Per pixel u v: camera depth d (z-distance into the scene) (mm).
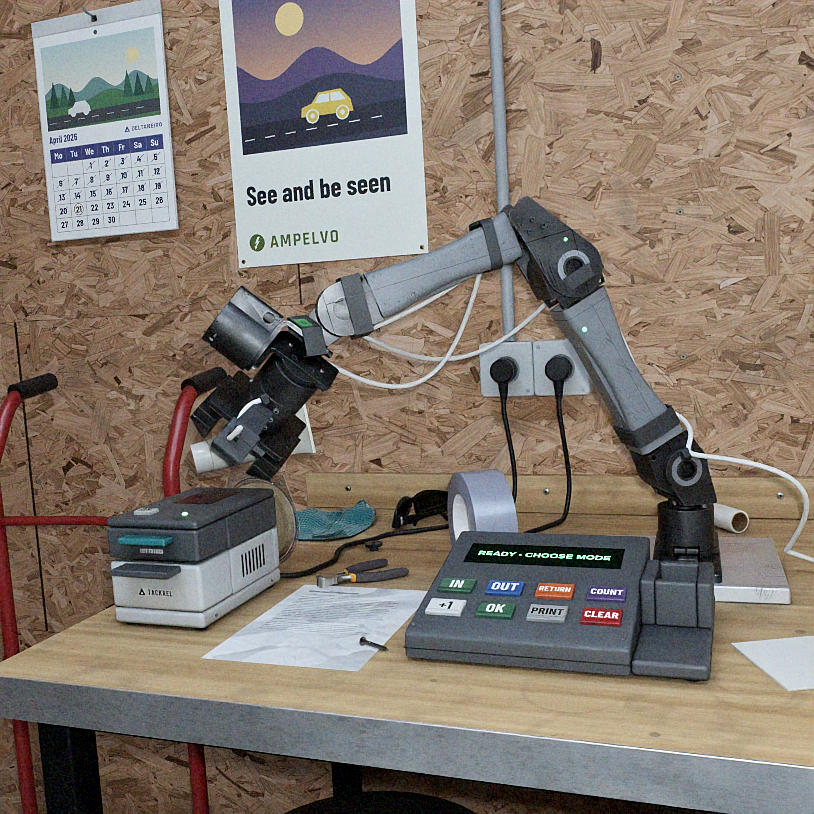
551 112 1359
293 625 965
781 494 1289
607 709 726
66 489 1761
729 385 1318
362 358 1513
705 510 1033
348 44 1453
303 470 1577
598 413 1389
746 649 827
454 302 1446
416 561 1185
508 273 1388
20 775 1532
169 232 1612
